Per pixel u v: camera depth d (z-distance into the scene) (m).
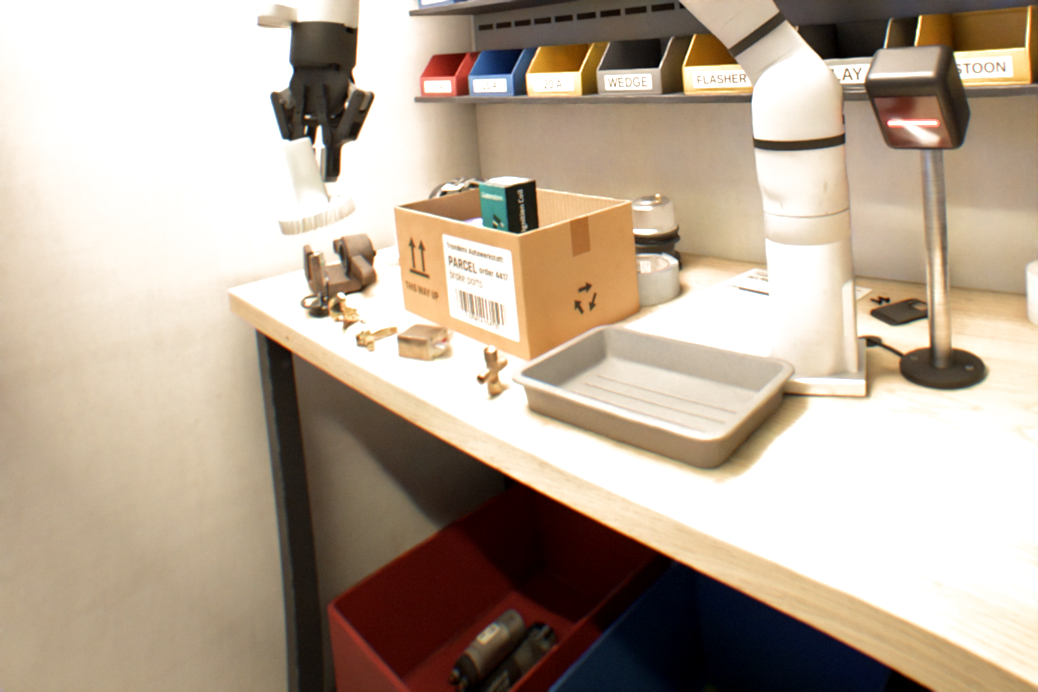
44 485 0.929
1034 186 0.884
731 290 1.027
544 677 0.937
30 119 0.963
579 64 1.342
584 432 0.653
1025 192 0.891
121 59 1.069
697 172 1.232
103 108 1.040
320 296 1.008
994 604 0.401
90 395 0.979
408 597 1.161
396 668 1.125
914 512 0.491
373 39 1.441
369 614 1.104
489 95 1.307
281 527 1.095
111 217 1.031
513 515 1.361
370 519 1.294
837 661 0.972
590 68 1.178
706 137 1.220
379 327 0.951
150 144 1.089
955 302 0.889
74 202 0.994
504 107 1.560
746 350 0.814
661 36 1.264
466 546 1.267
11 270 0.926
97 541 0.967
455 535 1.254
